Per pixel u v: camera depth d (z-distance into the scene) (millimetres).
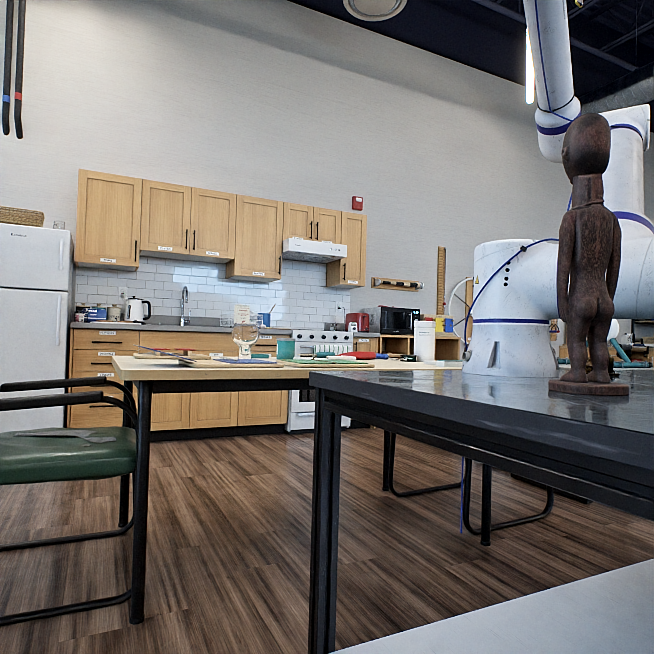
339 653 919
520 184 6169
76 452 1491
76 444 1584
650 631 1019
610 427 395
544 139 1336
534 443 474
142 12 4157
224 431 3943
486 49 5923
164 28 4237
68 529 2019
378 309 4792
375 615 1451
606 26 6959
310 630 937
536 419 461
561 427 436
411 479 2889
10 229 3144
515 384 776
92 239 3693
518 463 491
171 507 2309
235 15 4522
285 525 2127
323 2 4932
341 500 2478
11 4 3673
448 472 3067
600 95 6310
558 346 6469
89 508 2266
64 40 3892
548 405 518
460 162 5729
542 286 948
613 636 998
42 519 2118
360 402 790
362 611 1470
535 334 974
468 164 5784
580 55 6702
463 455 565
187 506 2329
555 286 935
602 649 954
